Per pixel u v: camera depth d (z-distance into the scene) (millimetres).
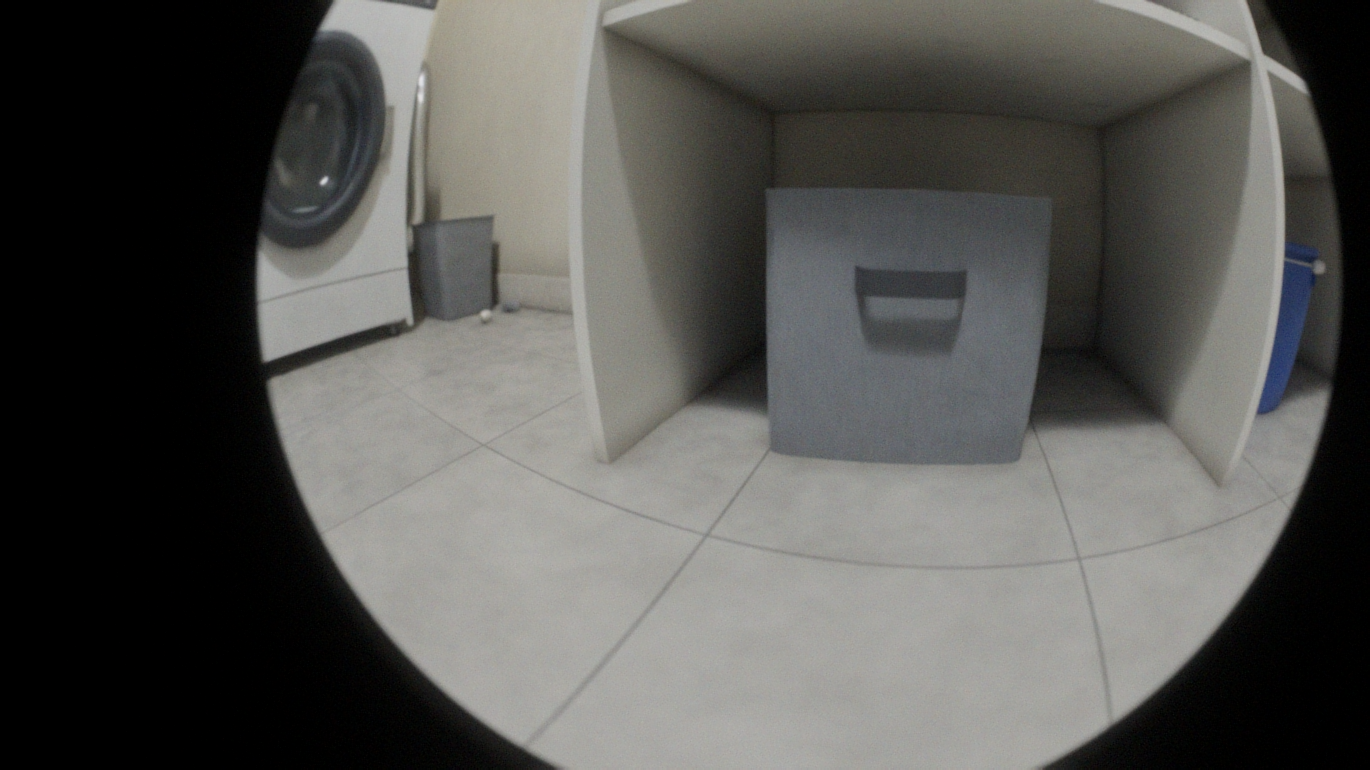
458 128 1168
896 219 407
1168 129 426
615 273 437
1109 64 372
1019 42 385
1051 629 181
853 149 854
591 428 416
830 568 287
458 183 1192
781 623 228
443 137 1204
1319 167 302
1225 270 311
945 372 418
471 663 117
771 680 175
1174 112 398
